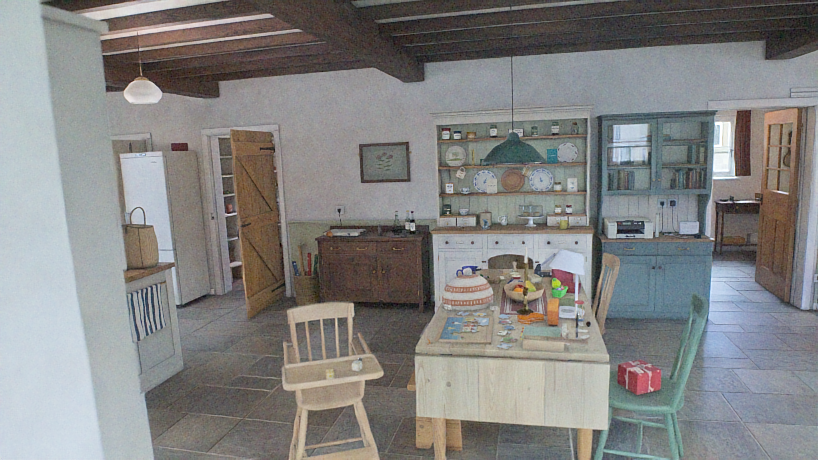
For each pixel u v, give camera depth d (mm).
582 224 5185
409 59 4865
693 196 5073
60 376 1045
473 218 5433
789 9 3595
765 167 5804
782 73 4752
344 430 3201
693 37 4582
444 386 2484
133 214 5915
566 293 3318
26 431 966
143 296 3759
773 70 4766
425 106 5593
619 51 5058
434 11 3297
